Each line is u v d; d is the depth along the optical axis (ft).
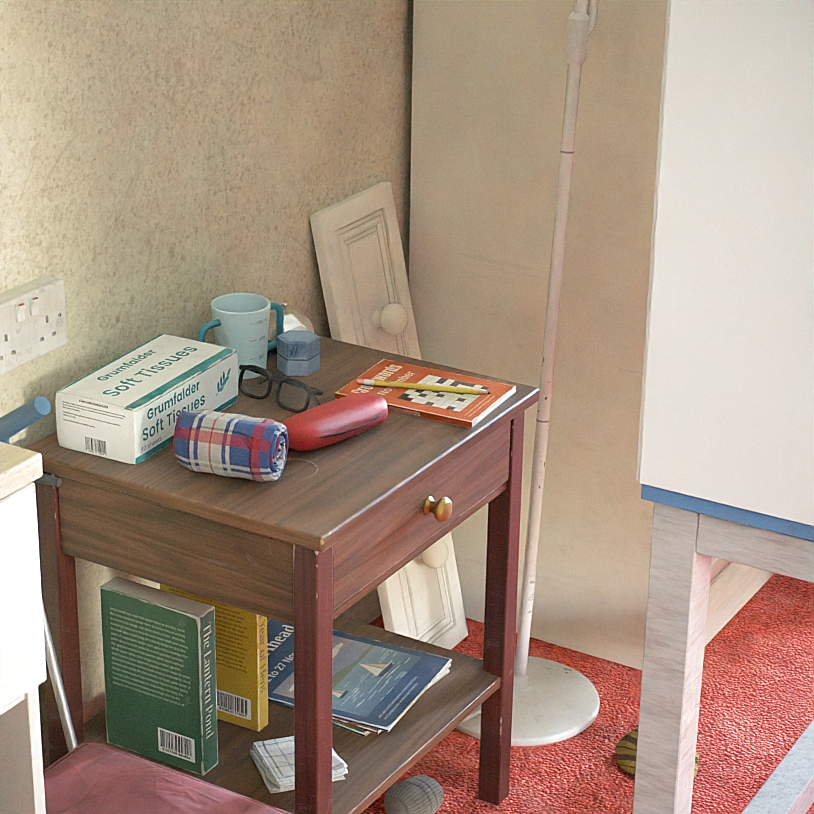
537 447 10.050
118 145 8.530
